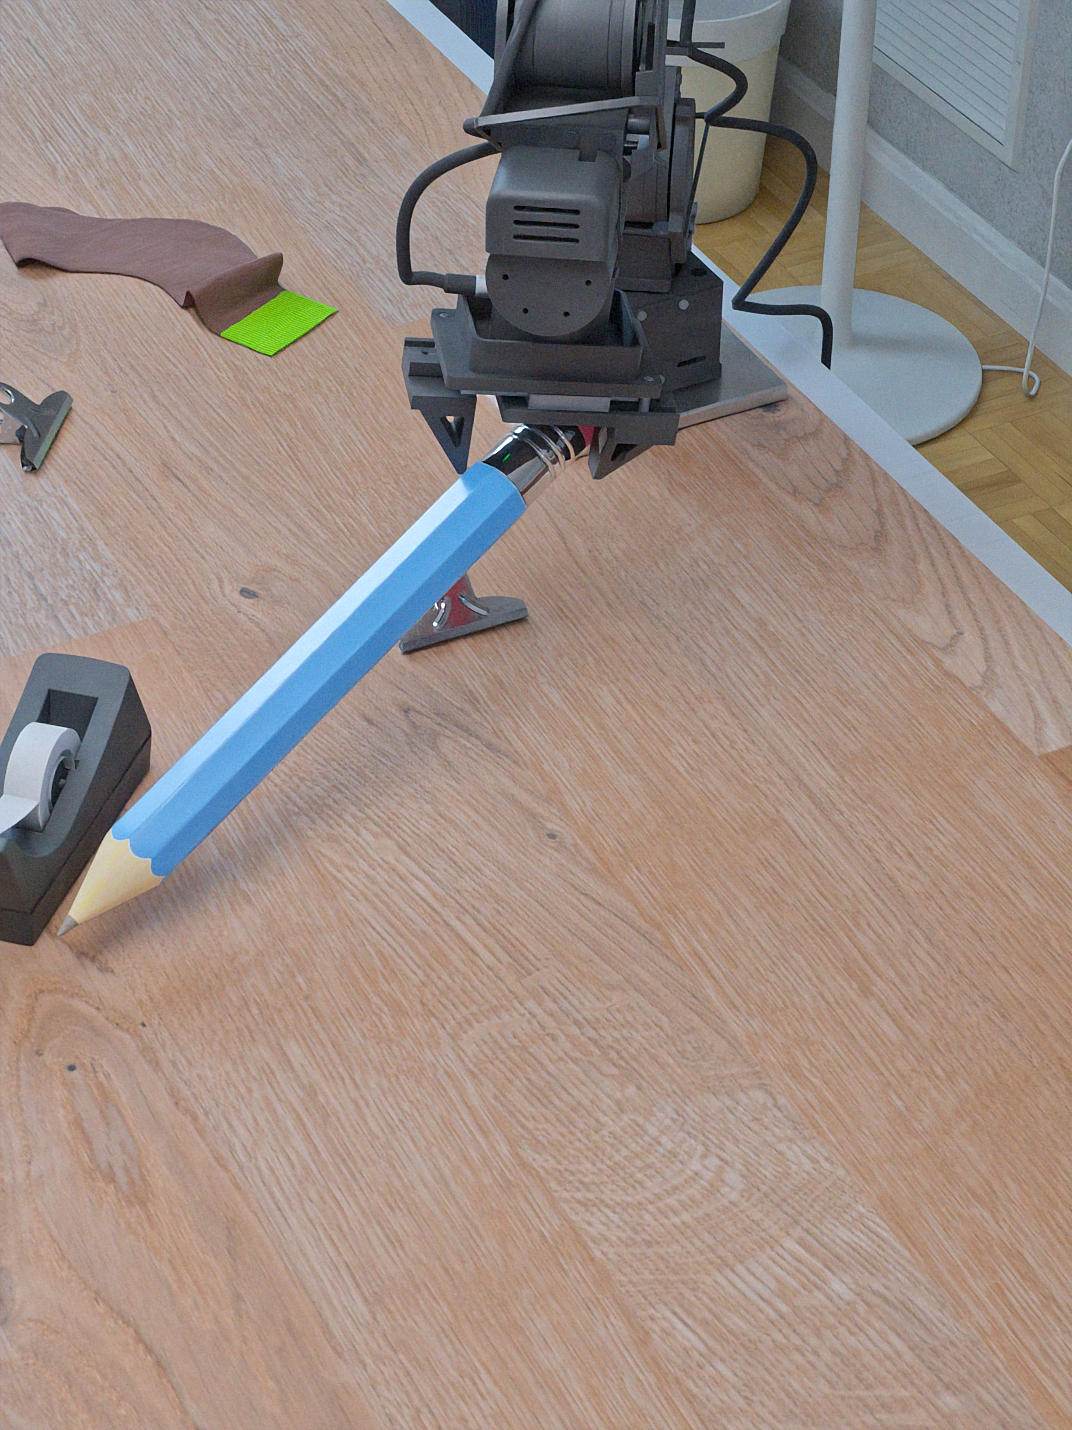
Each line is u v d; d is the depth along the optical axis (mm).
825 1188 1365
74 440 1821
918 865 1533
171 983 1462
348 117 2137
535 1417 1265
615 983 1465
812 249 3576
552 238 1397
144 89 2167
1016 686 1646
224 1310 1307
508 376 1490
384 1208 1353
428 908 1505
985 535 1760
